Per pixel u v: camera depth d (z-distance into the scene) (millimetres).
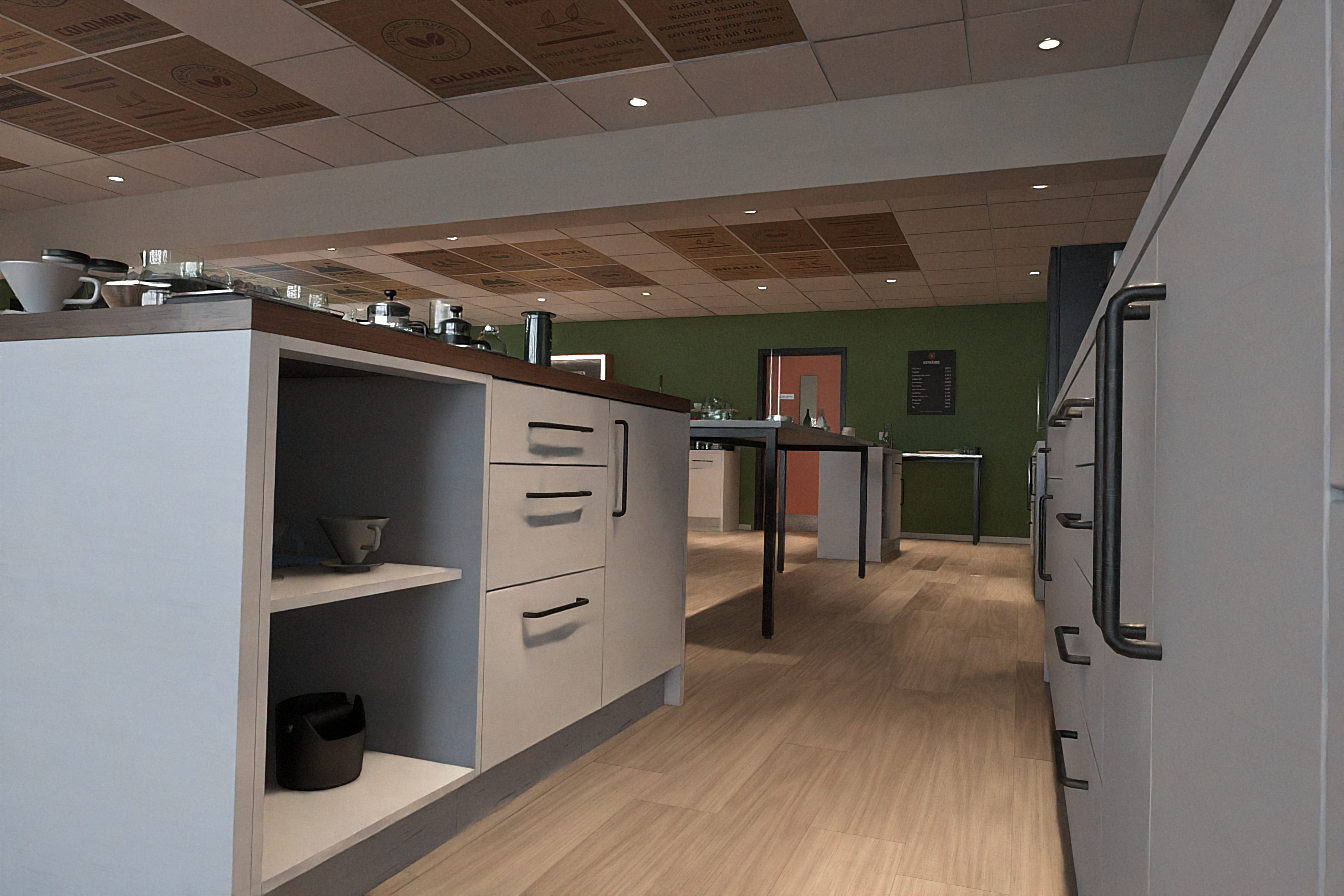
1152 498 585
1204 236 427
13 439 1285
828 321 9856
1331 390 248
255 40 3783
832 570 6168
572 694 1939
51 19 3653
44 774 1237
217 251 5959
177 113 4637
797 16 3492
